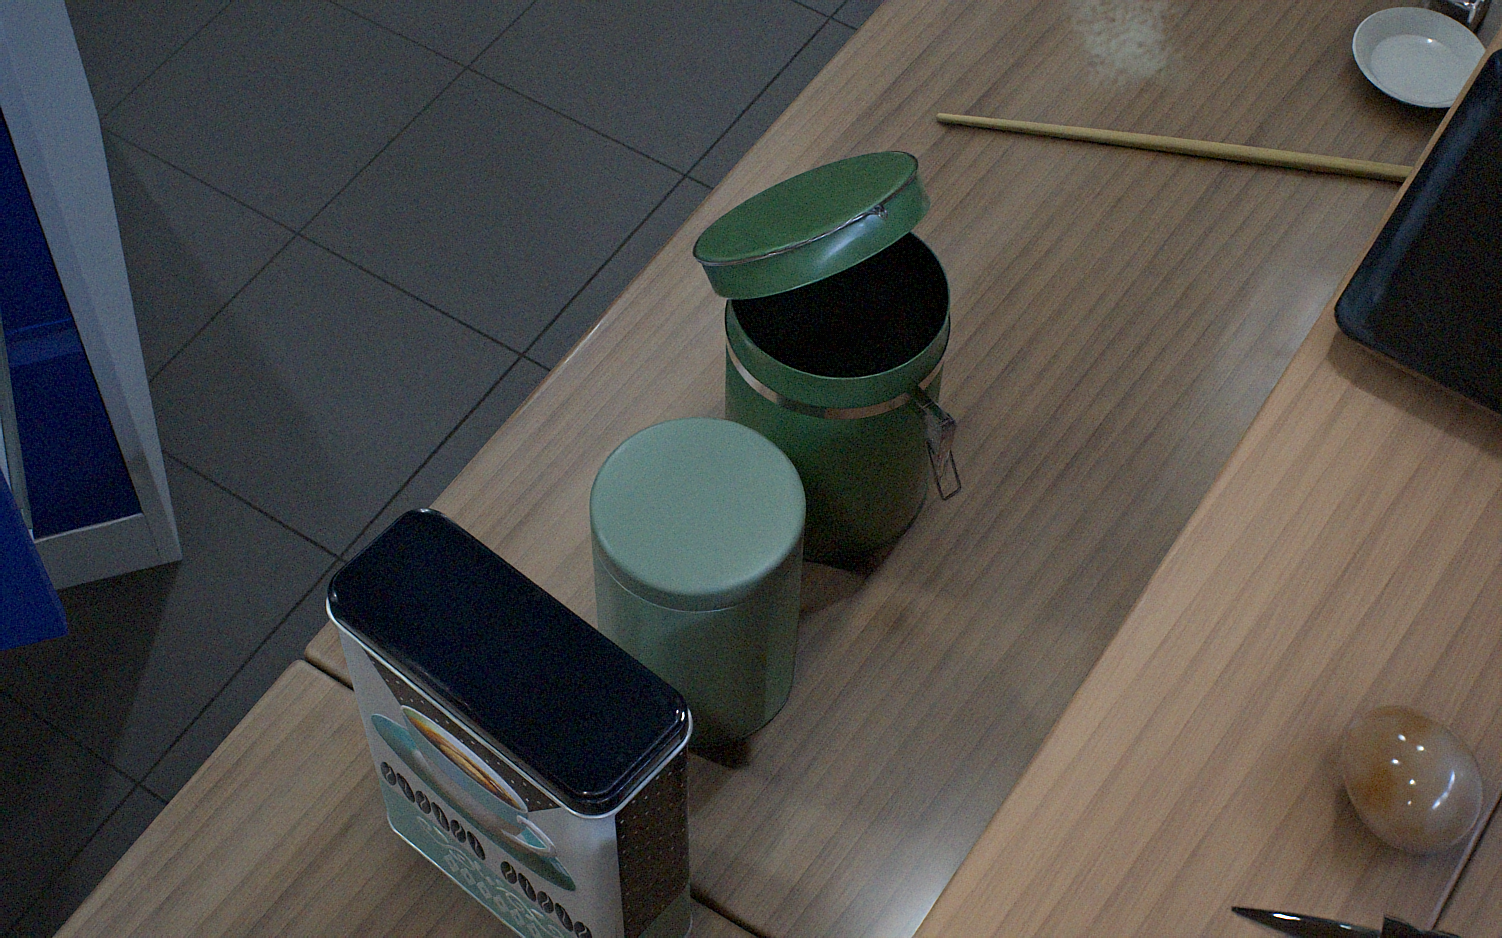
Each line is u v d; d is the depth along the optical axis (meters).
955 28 1.441
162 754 2.095
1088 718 0.750
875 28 1.439
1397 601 0.777
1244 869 0.720
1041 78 1.417
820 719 1.160
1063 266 1.331
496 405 2.327
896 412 1.115
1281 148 1.389
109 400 1.989
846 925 1.096
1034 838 0.725
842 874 1.112
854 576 1.209
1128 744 0.745
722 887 1.107
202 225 2.458
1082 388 1.281
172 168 2.504
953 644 1.186
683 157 2.523
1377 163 1.371
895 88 1.410
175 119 2.546
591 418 1.264
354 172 2.503
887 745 1.152
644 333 1.298
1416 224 0.866
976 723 1.160
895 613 1.196
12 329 1.880
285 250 2.439
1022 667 1.179
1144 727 0.748
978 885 0.716
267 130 2.538
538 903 1.031
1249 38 1.442
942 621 1.194
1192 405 1.276
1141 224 1.351
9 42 1.640
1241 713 0.752
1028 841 0.725
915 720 1.161
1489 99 0.905
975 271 1.328
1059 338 1.301
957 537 1.224
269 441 2.297
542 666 0.925
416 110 2.557
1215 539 0.791
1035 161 1.378
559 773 0.898
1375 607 0.776
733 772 1.142
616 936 1.010
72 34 2.411
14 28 1.708
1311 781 0.738
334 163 2.511
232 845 1.114
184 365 2.350
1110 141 1.382
